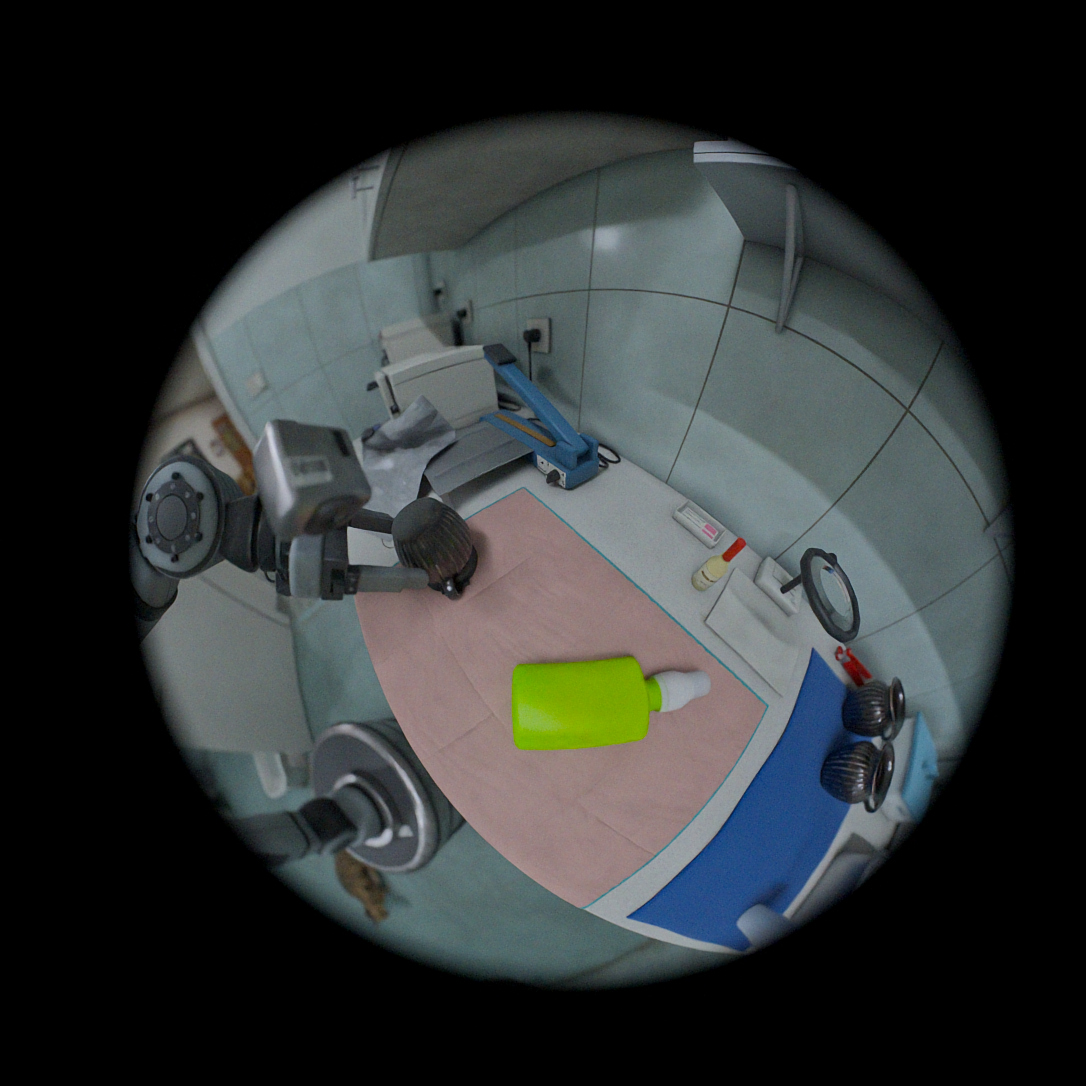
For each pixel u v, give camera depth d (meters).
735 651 0.222
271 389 0.251
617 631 0.240
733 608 0.252
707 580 0.249
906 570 0.095
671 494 0.382
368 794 0.242
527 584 0.267
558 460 0.340
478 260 0.276
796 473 0.205
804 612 0.251
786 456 0.206
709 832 0.096
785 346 0.124
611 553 0.300
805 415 0.156
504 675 0.205
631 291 0.199
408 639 0.214
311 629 0.868
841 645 0.209
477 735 0.166
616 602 0.260
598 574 0.280
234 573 0.491
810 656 0.207
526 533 0.312
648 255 0.138
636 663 0.189
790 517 0.241
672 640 0.234
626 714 0.158
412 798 0.303
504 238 0.197
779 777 0.117
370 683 0.796
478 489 0.363
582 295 0.248
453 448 0.365
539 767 0.153
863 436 0.105
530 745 0.144
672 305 0.183
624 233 0.121
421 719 0.165
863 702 0.109
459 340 0.598
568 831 0.111
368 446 0.413
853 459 0.129
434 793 0.368
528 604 0.253
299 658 0.734
